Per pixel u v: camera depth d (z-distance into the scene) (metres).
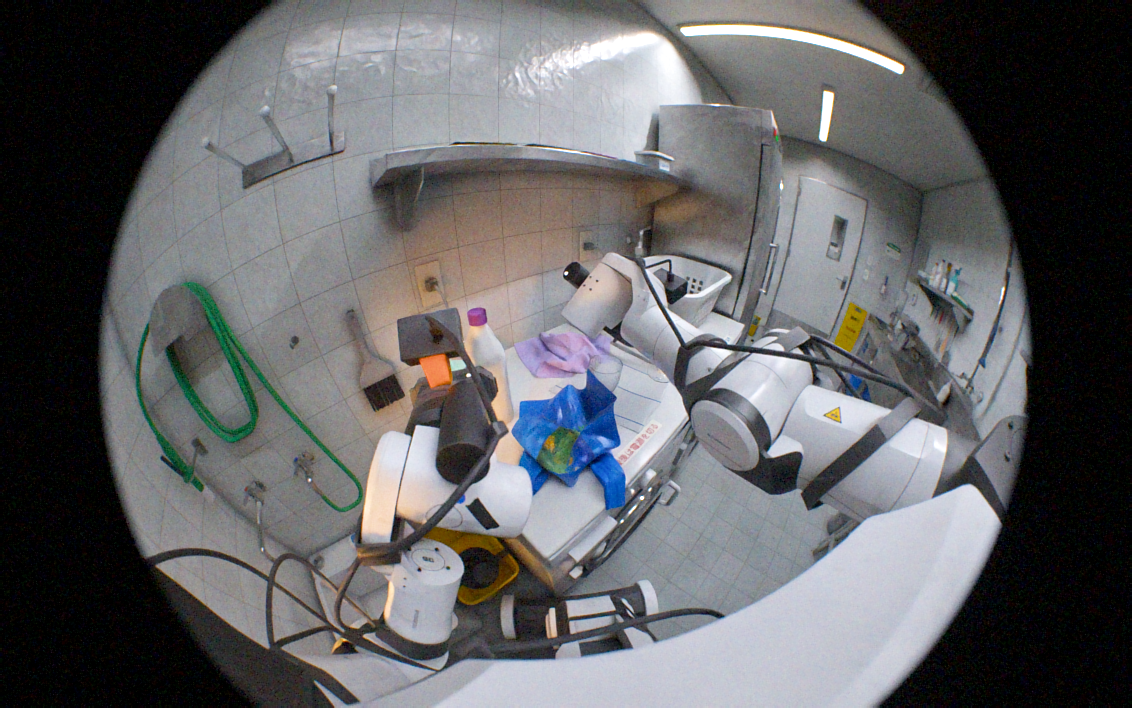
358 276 0.511
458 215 0.628
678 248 1.194
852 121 0.592
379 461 0.142
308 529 0.562
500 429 0.168
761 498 1.172
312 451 0.546
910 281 1.090
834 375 2.079
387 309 0.604
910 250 0.998
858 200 1.327
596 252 1.079
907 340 0.897
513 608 0.701
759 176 0.752
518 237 0.795
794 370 0.178
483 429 0.176
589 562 0.587
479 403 0.208
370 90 0.281
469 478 0.137
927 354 0.734
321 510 0.601
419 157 0.318
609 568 0.979
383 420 0.712
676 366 0.263
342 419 0.604
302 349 0.459
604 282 0.358
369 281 0.537
